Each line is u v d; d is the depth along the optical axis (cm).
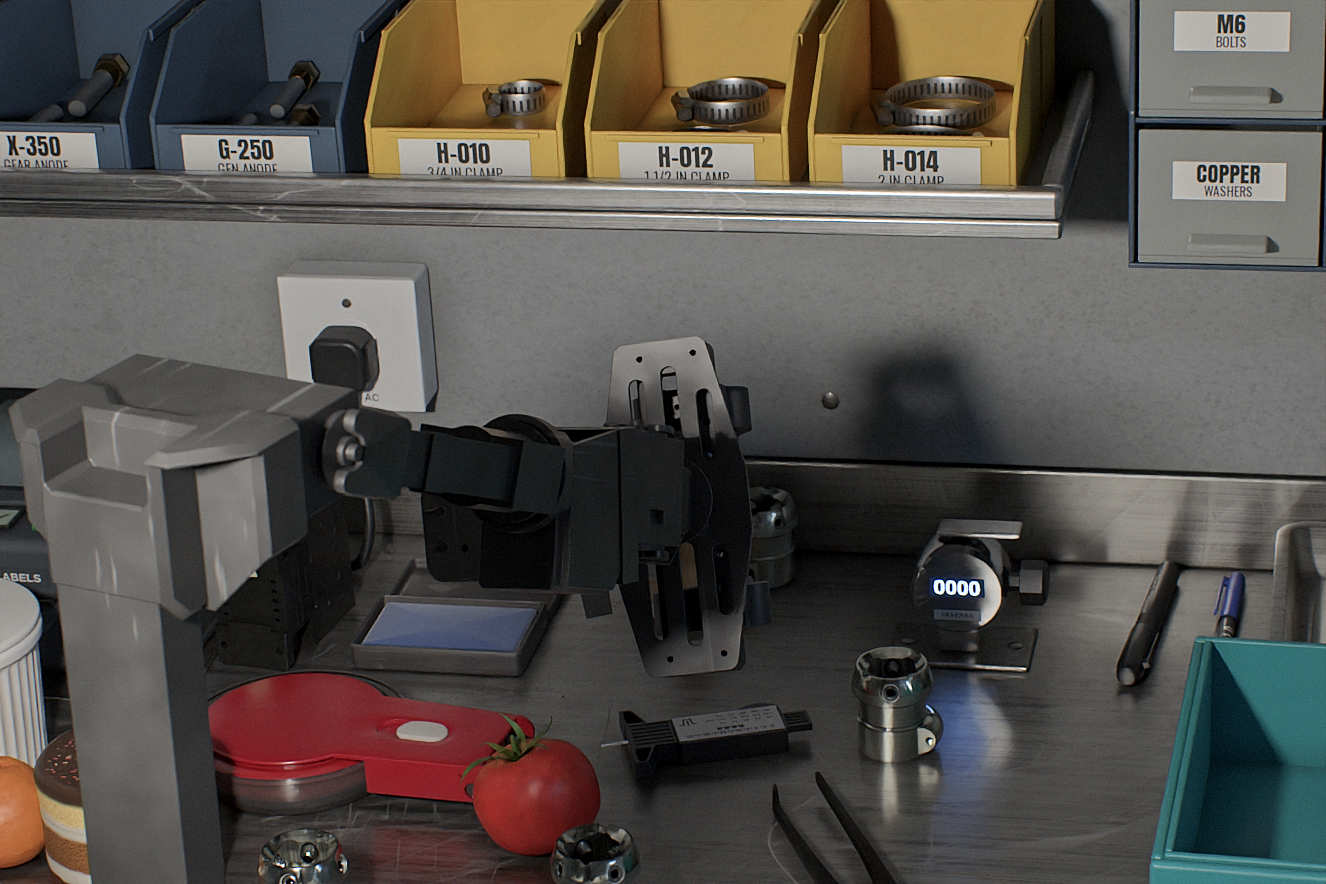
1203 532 187.5
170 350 196.3
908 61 179.0
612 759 171.0
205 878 105.4
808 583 189.3
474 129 165.8
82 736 104.4
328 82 186.4
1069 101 172.5
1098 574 188.5
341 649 184.4
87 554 101.5
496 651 179.8
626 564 128.0
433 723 168.4
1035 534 189.7
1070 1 176.5
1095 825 162.3
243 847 164.4
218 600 102.3
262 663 182.5
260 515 100.4
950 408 187.6
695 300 188.1
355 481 104.3
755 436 190.8
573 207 164.6
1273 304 181.1
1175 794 150.5
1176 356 183.5
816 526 192.4
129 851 105.2
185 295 194.6
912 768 168.5
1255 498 186.0
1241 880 144.1
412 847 163.6
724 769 169.4
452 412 194.2
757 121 175.7
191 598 101.6
